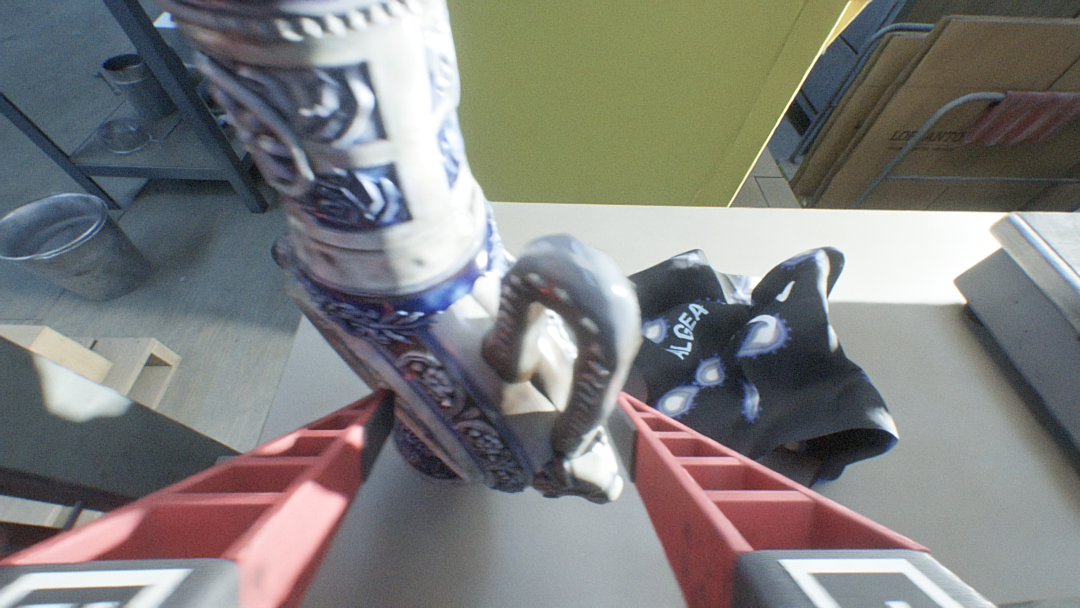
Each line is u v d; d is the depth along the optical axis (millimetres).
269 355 1303
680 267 331
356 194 74
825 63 1887
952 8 1568
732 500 73
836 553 60
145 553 67
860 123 1532
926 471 296
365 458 101
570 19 595
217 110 1623
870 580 55
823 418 255
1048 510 286
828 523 72
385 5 53
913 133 1406
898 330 364
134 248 1399
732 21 512
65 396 212
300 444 93
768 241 418
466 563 251
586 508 271
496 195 952
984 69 1251
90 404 224
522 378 105
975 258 418
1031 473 299
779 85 521
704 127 622
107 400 233
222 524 68
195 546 68
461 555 253
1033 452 308
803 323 265
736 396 288
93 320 1342
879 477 292
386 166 72
